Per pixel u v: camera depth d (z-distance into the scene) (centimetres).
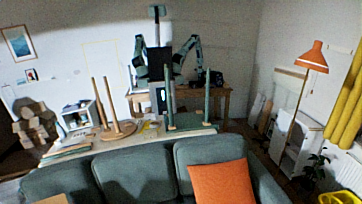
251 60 278.8
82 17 131.5
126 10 150.8
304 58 75.8
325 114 183.4
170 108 111.7
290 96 227.5
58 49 142.4
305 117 192.2
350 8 106.3
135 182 98.1
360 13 101.4
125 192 98.6
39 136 181.7
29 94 156.5
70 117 205.8
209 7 188.5
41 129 178.2
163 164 100.5
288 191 210.2
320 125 181.6
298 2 151.2
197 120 138.8
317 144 191.7
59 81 170.9
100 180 88.0
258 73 280.9
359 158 159.1
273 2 185.3
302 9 151.6
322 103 182.2
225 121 284.1
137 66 143.1
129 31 173.2
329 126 152.2
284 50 206.2
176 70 163.0
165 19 181.0
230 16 208.3
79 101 200.8
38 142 186.0
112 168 87.1
